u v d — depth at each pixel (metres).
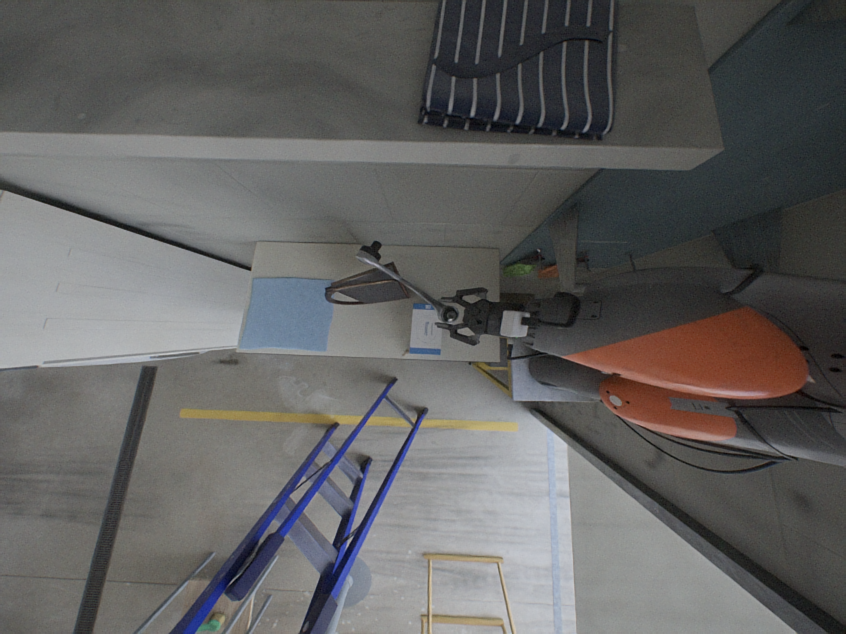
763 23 0.191
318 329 0.694
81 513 1.374
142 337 0.666
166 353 0.730
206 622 1.148
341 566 0.616
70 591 1.306
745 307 0.140
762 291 0.153
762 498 0.488
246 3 0.185
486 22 0.166
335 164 0.388
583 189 0.412
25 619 1.284
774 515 0.471
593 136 0.156
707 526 0.579
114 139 0.168
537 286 1.332
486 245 0.726
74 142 0.173
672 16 0.179
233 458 1.420
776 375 0.122
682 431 0.317
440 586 1.295
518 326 0.186
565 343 0.201
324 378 1.500
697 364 0.139
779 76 0.226
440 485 1.384
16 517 1.374
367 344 0.688
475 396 1.472
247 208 0.546
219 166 0.403
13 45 0.179
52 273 0.502
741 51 0.207
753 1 0.184
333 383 1.494
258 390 1.490
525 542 1.329
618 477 0.789
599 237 0.611
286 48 0.177
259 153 0.177
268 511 0.681
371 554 1.325
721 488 0.555
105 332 0.589
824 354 0.142
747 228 0.488
